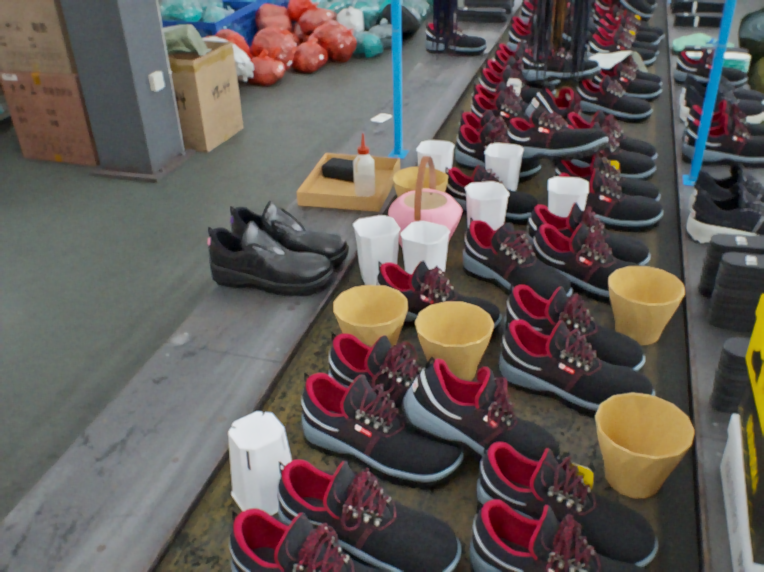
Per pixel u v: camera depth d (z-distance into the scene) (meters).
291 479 1.201
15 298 3.236
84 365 2.822
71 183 4.255
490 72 2.918
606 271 1.725
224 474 1.322
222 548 1.188
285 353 1.615
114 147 4.247
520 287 1.582
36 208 3.990
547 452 1.147
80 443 1.398
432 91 3.103
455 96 3.040
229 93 4.698
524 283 1.725
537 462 1.205
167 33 4.323
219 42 4.653
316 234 1.905
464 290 1.808
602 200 2.015
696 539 1.177
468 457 1.340
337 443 1.323
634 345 1.491
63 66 4.190
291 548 1.026
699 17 3.859
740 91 2.768
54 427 2.536
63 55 4.151
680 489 1.264
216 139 4.648
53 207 3.994
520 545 1.143
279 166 4.378
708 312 1.701
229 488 1.294
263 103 5.352
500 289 1.807
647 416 1.289
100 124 4.192
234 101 4.768
